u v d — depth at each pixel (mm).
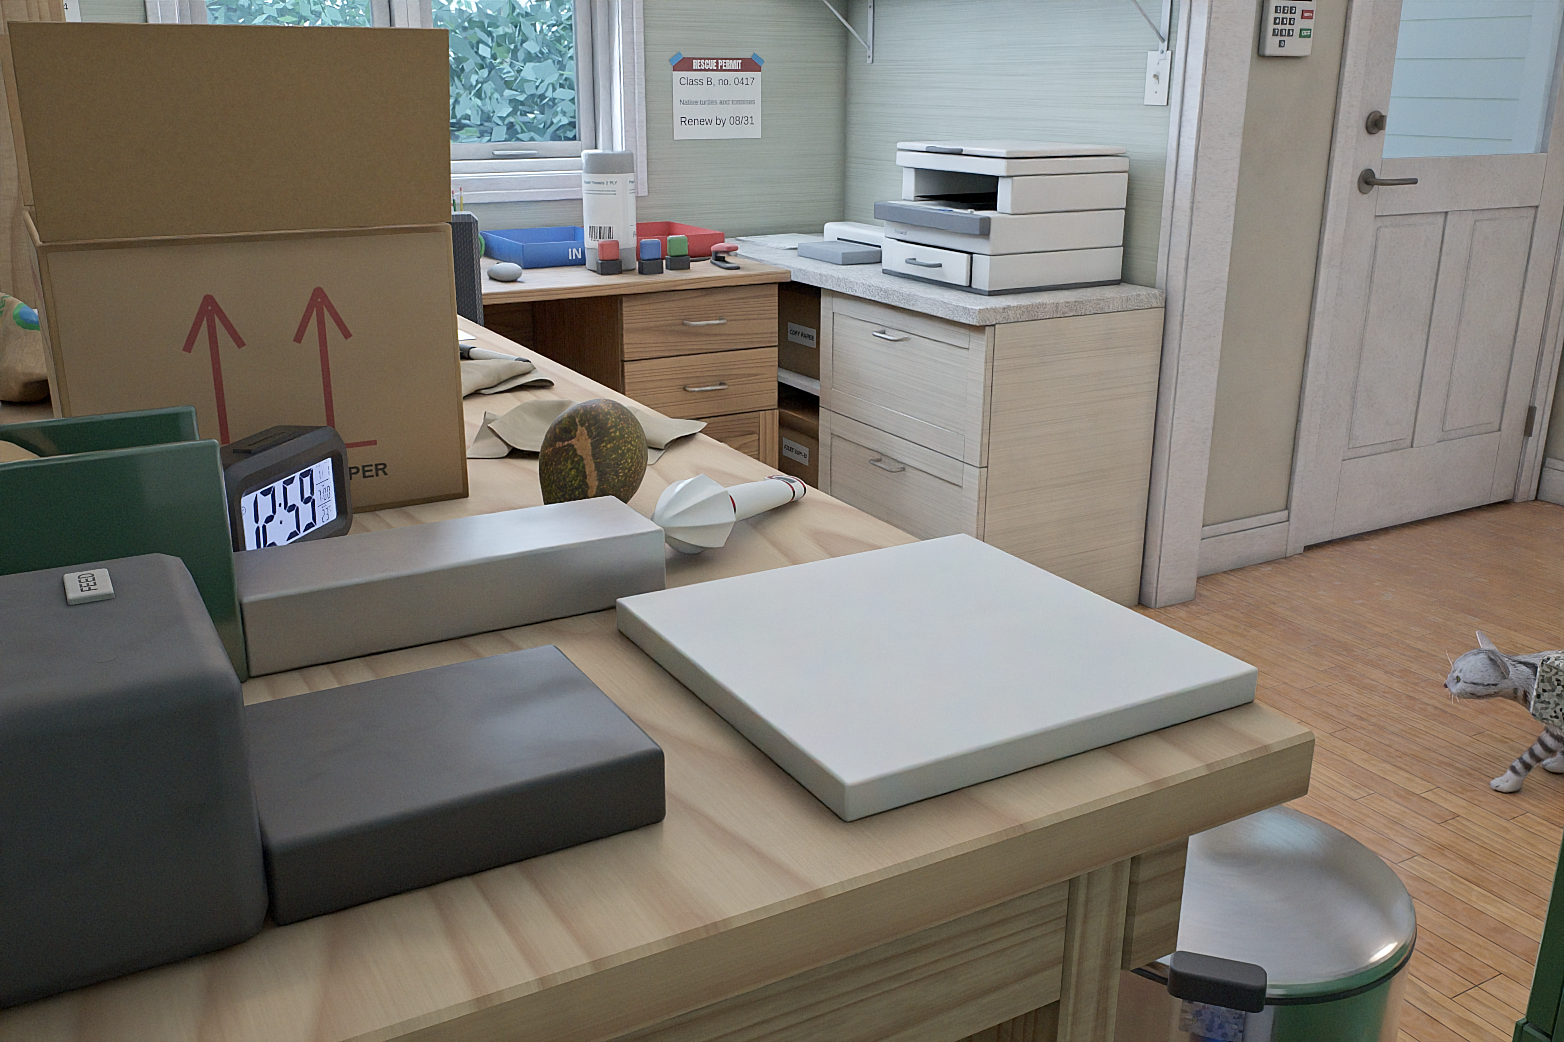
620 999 493
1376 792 2413
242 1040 444
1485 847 2240
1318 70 3203
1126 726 645
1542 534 3787
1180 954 998
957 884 562
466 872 534
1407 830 2291
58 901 449
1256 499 3503
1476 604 3279
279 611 708
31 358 1267
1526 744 2588
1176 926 686
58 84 799
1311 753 659
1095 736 636
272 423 933
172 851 463
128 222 849
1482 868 2180
